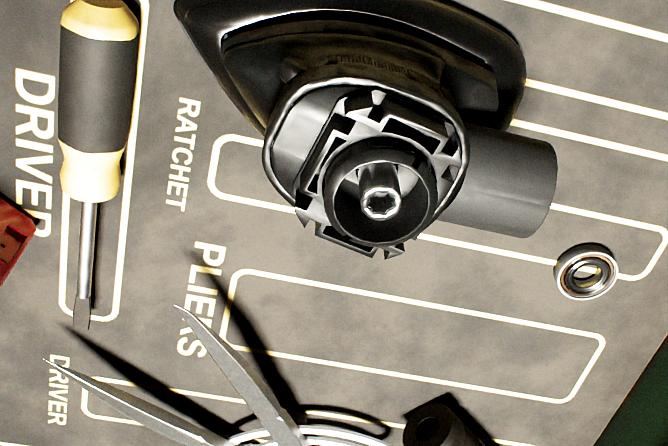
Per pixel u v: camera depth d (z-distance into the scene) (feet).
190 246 1.141
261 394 1.179
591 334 1.264
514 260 1.172
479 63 0.949
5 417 1.350
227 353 1.106
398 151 0.705
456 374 1.315
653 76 0.998
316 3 0.868
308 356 1.281
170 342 1.254
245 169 1.065
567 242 1.154
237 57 0.835
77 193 0.981
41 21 0.935
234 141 1.039
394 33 0.861
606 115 1.029
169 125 1.022
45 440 1.389
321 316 1.229
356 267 1.172
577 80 0.998
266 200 1.096
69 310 1.205
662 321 1.254
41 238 1.125
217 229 1.124
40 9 0.926
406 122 0.715
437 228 1.132
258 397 1.185
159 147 1.041
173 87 0.990
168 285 1.183
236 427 1.381
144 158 1.050
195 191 1.084
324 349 1.272
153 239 1.131
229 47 0.846
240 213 1.108
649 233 1.148
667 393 1.248
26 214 1.096
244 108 0.944
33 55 0.960
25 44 0.951
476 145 0.818
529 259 1.168
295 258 1.159
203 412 1.356
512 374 1.318
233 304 1.209
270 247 1.145
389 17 0.876
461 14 0.908
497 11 0.942
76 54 0.870
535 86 0.999
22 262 1.150
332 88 0.738
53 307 1.204
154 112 1.010
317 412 1.359
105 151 0.951
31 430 1.372
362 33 0.845
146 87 0.989
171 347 1.261
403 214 0.788
